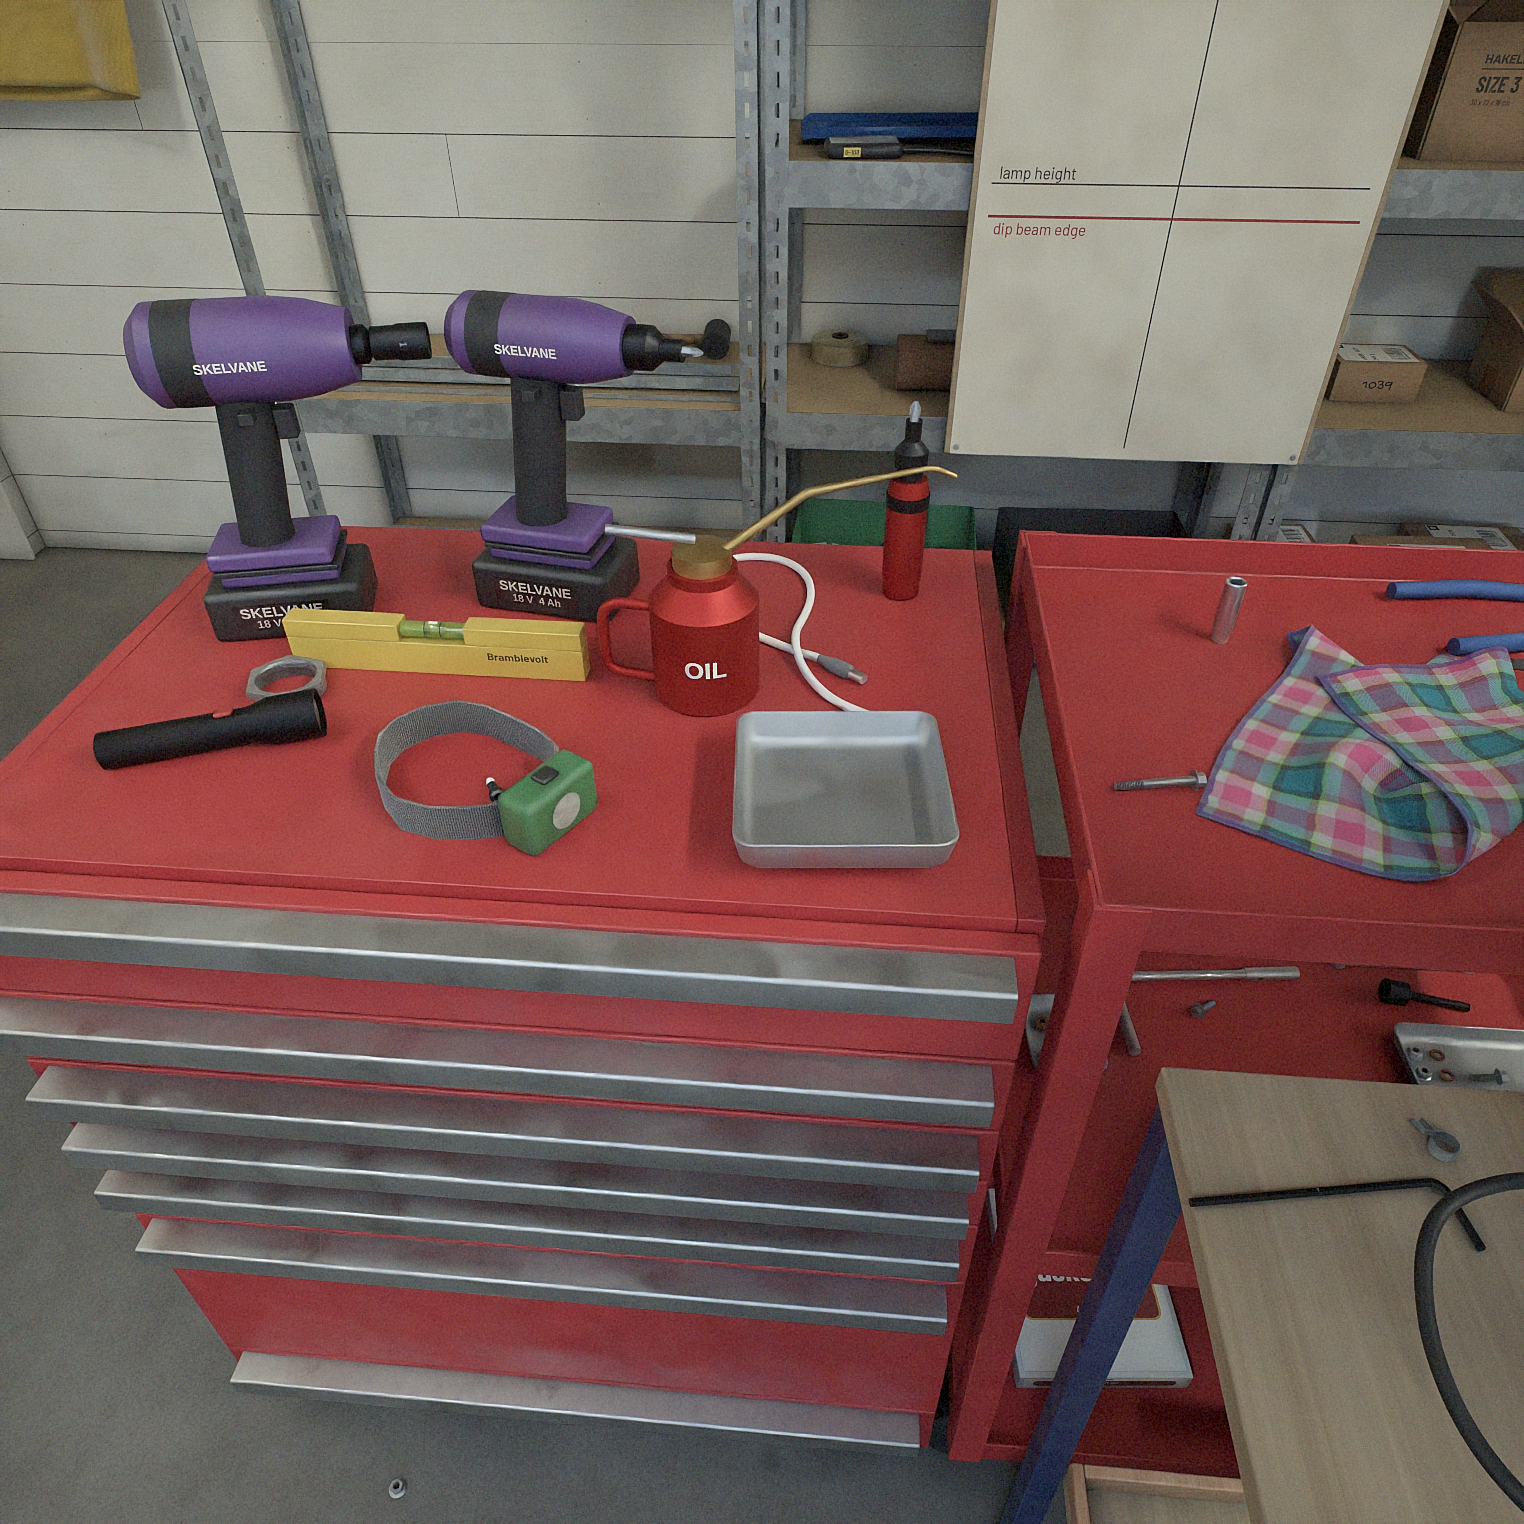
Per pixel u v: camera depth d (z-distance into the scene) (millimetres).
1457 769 675
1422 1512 430
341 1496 1136
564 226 2173
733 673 752
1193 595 879
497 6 1953
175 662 827
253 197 2190
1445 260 2075
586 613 862
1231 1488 858
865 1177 717
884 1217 746
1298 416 1865
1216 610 861
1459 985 1026
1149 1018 997
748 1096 672
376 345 755
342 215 2188
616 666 780
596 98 2029
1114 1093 936
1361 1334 482
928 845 620
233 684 804
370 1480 1148
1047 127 1632
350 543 974
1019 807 695
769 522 715
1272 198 1664
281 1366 1042
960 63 1946
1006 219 1714
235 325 720
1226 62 1563
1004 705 781
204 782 717
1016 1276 816
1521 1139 556
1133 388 1859
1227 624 810
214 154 1780
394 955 618
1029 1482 909
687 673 747
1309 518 2416
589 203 2143
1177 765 711
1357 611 859
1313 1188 531
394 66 2025
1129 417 1891
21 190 2220
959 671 814
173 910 644
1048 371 1854
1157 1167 609
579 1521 1118
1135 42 1558
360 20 1984
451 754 739
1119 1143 899
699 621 722
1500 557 876
